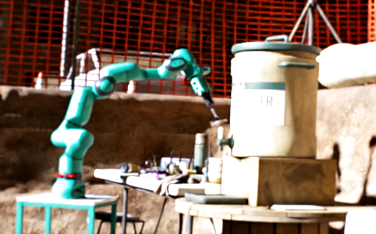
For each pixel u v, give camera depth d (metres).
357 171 4.089
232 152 2.777
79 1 6.217
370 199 3.919
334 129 4.408
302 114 2.716
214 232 3.544
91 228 3.606
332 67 5.106
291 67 2.698
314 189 2.706
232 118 2.815
